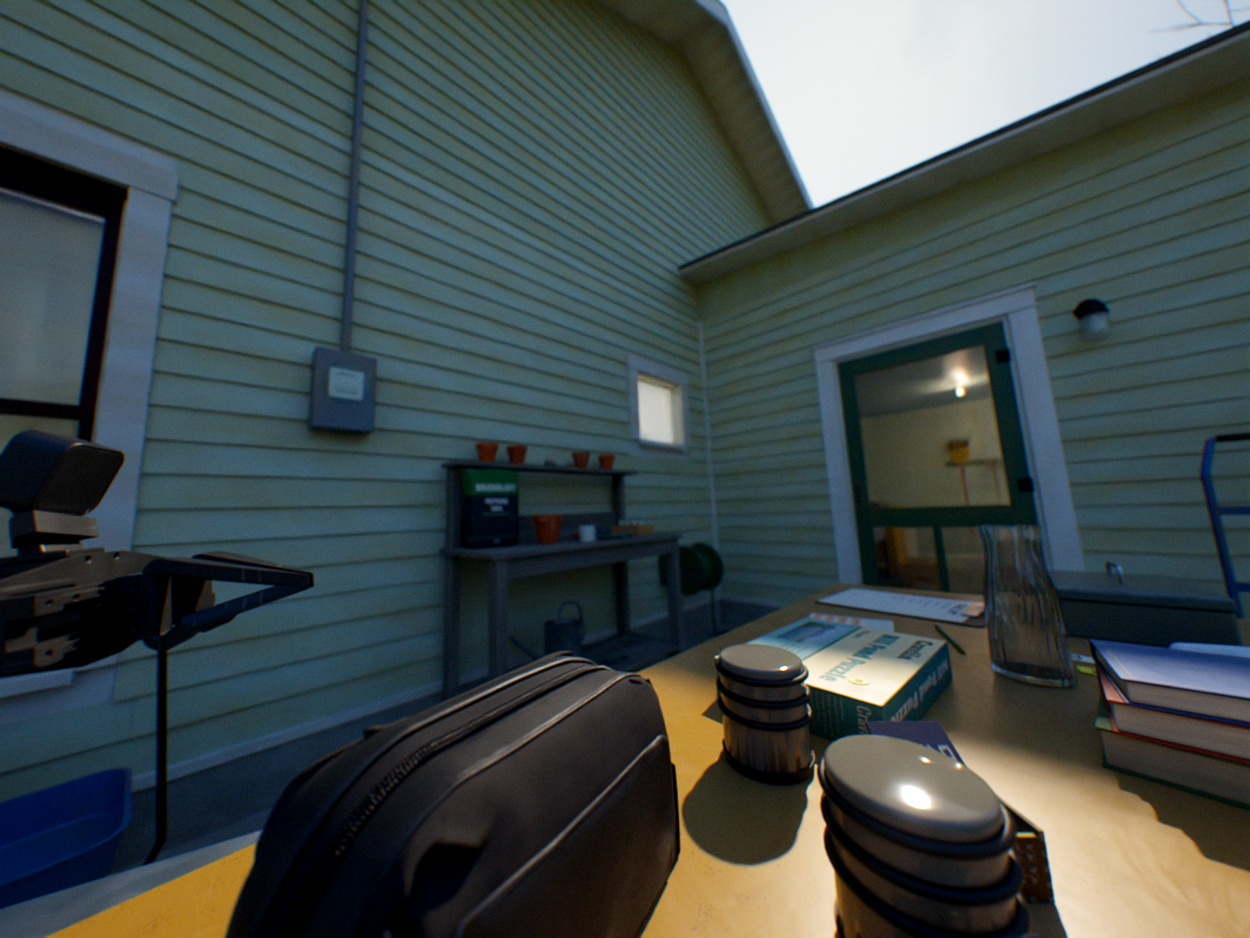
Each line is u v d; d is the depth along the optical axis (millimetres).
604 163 3170
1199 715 329
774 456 3292
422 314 2024
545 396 2502
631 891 230
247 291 1560
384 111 2014
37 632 218
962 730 434
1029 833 253
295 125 1739
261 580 273
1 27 1235
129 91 1407
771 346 3371
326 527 1644
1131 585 721
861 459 2858
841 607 964
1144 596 662
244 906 158
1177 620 641
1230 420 1820
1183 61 1811
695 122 4330
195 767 1310
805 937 232
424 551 1894
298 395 1639
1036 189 2316
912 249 2721
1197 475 1871
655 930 238
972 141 2307
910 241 2728
